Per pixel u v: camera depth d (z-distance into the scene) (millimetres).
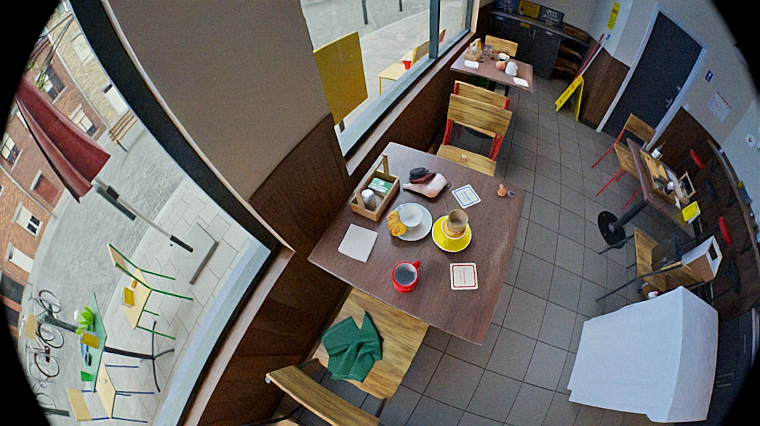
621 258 1374
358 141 1074
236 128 425
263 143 517
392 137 1248
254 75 399
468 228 826
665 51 794
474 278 747
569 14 2030
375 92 2745
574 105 2557
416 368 1222
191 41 232
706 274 478
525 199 1761
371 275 786
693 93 752
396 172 1011
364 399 1138
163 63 208
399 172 1009
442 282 754
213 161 403
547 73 2840
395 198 940
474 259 784
